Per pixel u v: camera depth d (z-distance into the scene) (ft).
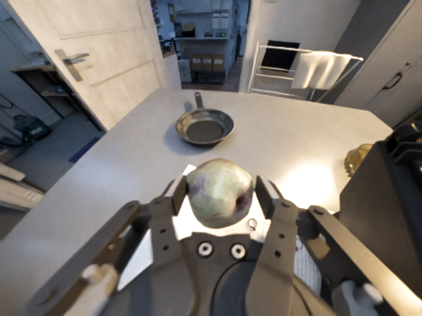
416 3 1.247
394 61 1.759
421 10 1.272
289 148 1.233
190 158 1.156
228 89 8.684
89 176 1.031
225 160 0.390
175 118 1.597
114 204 0.872
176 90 2.229
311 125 1.505
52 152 4.851
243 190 0.337
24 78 4.803
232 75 10.996
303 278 0.593
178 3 6.511
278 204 0.239
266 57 3.042
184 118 1.426
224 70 8.628
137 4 2.752
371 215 0.335
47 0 1.395
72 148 4.987
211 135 1.337
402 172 0.279
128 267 0.634
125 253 0.202
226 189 0.325
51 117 6.256
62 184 0.975
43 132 5.409
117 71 2.765
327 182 0.972
